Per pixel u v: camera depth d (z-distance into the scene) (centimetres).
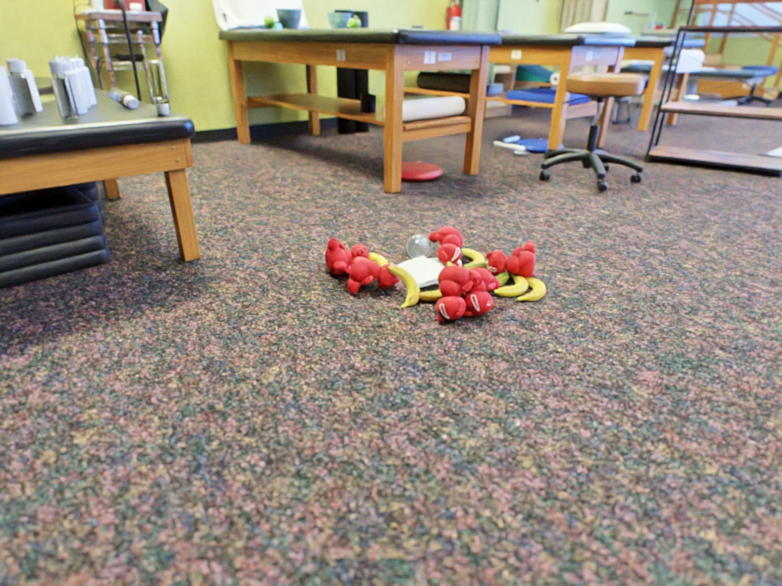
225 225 205.9
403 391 109.9
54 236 155.4
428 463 91.3
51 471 88.3
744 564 74.3
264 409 103.9
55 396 106.7
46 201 180.4
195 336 128.9
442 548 76.0
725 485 87.7
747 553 76.0
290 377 113.9
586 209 233.2
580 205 238.8
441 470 89.8
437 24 470.8
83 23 292.8
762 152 366.0
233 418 101.3
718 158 316.8
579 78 254.7
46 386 109.7
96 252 165.8
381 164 312.0
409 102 249.2
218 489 85.3
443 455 93.1
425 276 157.9
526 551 75.7
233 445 94.6
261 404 105.3
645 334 133.1
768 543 77.5
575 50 306.6
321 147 358.6
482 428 99.7
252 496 84.1
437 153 345.4
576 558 74.8
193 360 119.3
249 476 87.9
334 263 160.0
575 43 298.8
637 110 590.7
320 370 116.5
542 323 137.5
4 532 77.3
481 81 265.7
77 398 106.2
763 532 79.3
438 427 99.8
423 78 422.1
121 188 253.9
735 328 136.6
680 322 139.1
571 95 337.3
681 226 213.2
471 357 122.2
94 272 163.0
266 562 73.5
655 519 81.2
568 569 73.2
